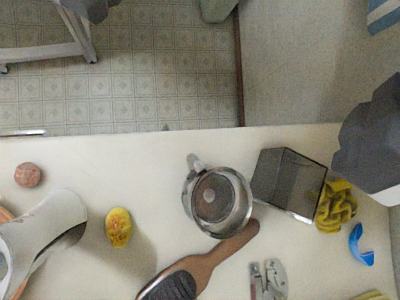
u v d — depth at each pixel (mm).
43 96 1065
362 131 56
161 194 392
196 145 406
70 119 1087
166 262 391
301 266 440
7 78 1036
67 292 359
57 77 1079
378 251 476
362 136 55
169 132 399
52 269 356
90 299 366
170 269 377
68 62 1090
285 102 845
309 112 725
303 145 446
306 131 448
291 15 780
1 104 1028
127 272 378
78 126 1093
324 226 438
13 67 1042
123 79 1139
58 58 1082
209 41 1229
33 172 331
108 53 1128
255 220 407
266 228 427
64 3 60
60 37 1085
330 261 453
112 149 378
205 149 409
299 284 438
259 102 1034
